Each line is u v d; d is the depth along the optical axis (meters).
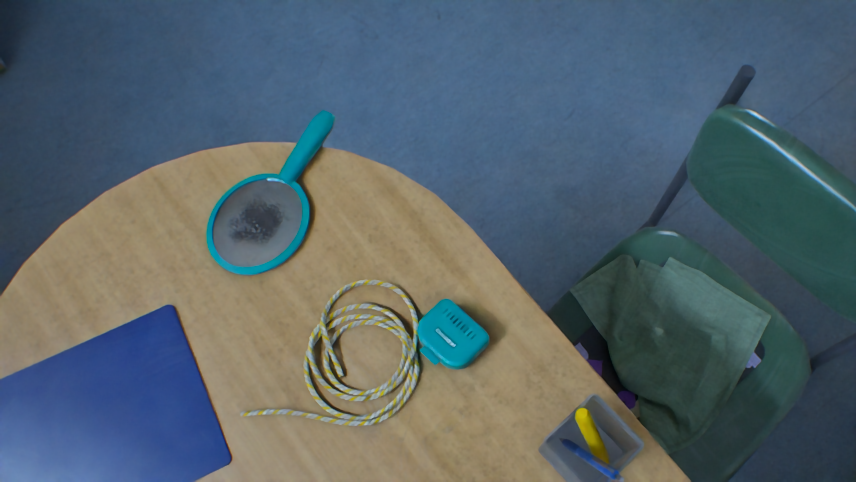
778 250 0.911
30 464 0.685
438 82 1.715
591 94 1.712
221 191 0.784
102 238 0.764
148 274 0.752
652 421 0.959
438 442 0.702
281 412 0.702
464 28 1.766
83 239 0.763
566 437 0.702
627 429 0.611
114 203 0.777
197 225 0.771
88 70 1.709
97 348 0.722
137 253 0.759
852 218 0.727
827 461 1.446
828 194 0.729
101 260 0.756
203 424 0.700
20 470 0.683
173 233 0.767
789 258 0.905
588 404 0.676
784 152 0.739
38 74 1.703
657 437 0.951
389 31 1.760
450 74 1.723
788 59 1.755
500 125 1.680
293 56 1.732
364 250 0.765
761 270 1.576
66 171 1.622
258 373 0.721
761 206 0.856
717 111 0.790
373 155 1.649
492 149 1.659
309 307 0.744
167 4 1.774
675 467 0.699
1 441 0.691
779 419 0.980
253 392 0.714
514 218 1.604
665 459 0.701
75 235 0.765
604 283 1.030
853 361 1.514
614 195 1.627
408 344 0.727
